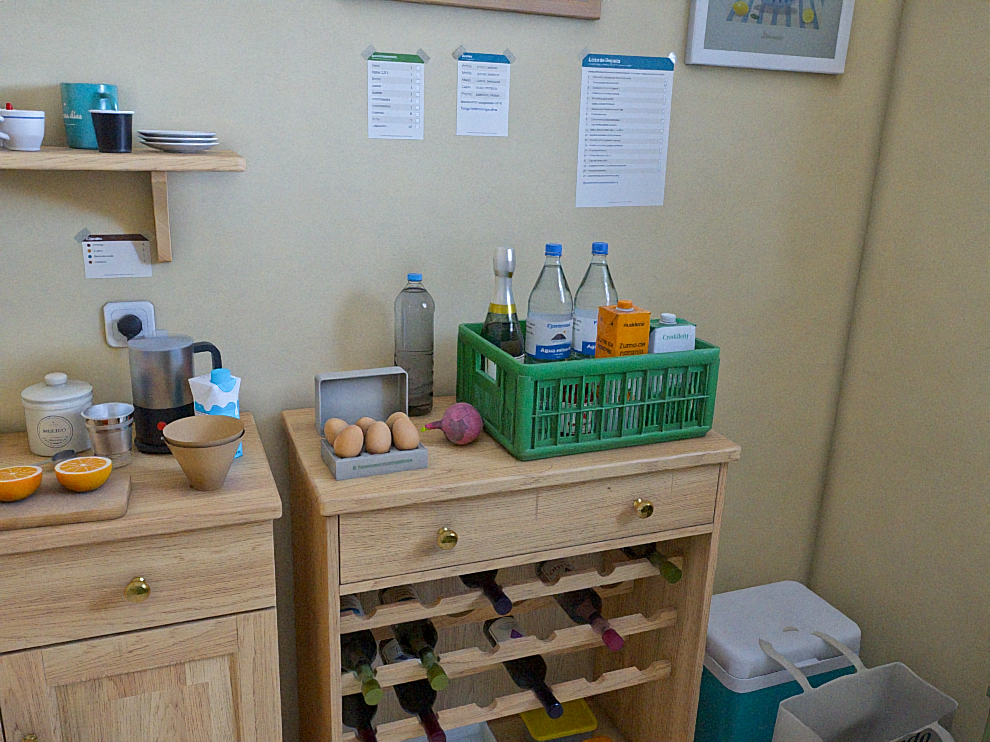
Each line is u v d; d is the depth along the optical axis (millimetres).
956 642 1879
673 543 1700
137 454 1380
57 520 1136
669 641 1743
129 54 1359
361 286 1611
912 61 1873
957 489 1847
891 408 2000
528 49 1599
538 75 1621
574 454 1449
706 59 1717
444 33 1533
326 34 1460
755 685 1864
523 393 1366
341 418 1431
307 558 1500
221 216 1482
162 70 1383
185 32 1380
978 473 1796
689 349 1538
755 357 2018
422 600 1839
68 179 1378
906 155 1906
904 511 1987
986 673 1814
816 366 2098
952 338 1830
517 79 1608
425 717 1540
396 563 1340
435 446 1461
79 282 1428
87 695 1230
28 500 1168
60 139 1358
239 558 1252
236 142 1456
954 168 1794
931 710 1803
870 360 2049
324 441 1381
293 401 1627
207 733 1317
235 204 1485
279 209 1515
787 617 1998
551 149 1674
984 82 1715
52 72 1328
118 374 1494
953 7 1768
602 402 1434
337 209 1553
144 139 1285
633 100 1708
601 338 1504
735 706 1874
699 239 1863
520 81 1611
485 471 1366
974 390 1790
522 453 1396
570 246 1751
